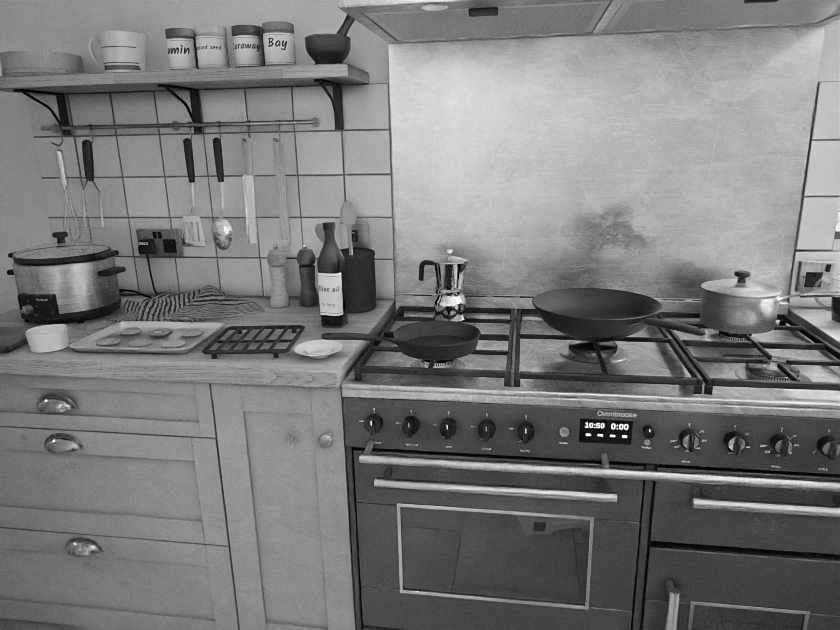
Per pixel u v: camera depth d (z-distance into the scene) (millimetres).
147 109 1860
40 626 1774
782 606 1324
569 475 1243
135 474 1511
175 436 1457
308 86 1773
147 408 1455
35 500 1580
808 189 1650
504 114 1719
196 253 1961
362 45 1730
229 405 1411
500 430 1307
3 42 1881
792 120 1617
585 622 1407
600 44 1637
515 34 1611
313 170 1835
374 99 1754
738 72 1606
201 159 1877
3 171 1996
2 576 1667
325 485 1430
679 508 1298
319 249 1898
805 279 1703
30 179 1989
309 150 1820
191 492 1501
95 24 1825
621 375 1275
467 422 1313
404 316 1864
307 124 1800
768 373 1315
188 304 1807
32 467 1553
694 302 1753
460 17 1371
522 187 1764
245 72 1580
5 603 1681
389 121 1769
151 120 1867
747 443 1235
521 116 1714
